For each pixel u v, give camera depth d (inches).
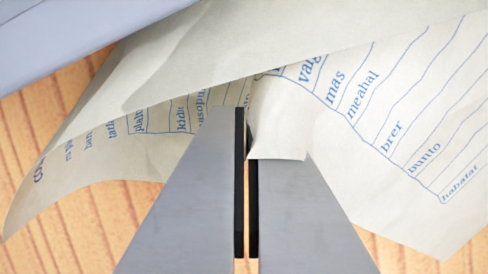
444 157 6.73
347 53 5.65
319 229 4.88
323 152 5.73
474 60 6.15
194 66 5.75
